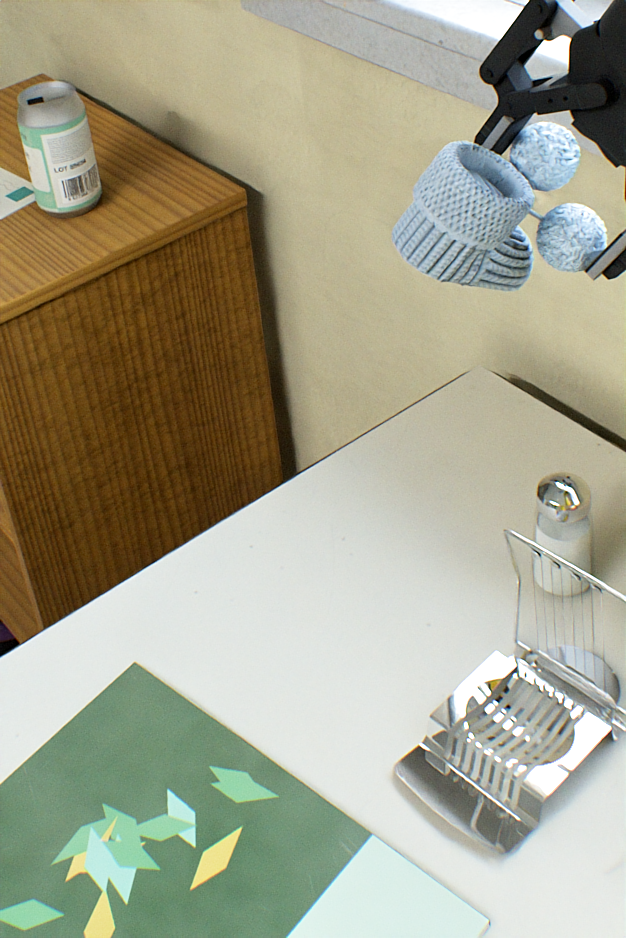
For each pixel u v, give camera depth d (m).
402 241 0.683
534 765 0.770
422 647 0.848
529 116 0.685
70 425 1.285
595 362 1.013
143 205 1.292
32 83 1.564
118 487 1.358
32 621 1.531
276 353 1.452
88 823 0.768
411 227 0.679
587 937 0.687
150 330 1.298
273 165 1.285
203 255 1.301
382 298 1.224
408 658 0.842
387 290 1.211
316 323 1.348
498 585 0.883
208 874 0.733
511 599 0.872
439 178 0.658
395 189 1.133
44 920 0.724
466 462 0.984
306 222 1.279
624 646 0.831
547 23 0.639
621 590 0.868
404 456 0.998
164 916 0.717
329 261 1.275
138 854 0.748
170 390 1.347
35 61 1.662
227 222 1.302
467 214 0.654
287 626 0.875
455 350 1.161
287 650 0.859
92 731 0.820
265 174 1.306
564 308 1.016
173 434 1.375
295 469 1.538
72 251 1.236
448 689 0.819
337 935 0.697
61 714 0.839
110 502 1.359
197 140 1.394
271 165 1.289
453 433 1.013
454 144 0.671
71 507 1.329
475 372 1.071
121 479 1.356
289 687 0.835
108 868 0.744
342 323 1.304
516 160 0.693
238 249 1.326
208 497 1.446
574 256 0.684
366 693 0.824
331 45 1.097
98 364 1.275
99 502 1.350
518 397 1.039
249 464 1.465
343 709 0.816
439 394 1.053
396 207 1.143
